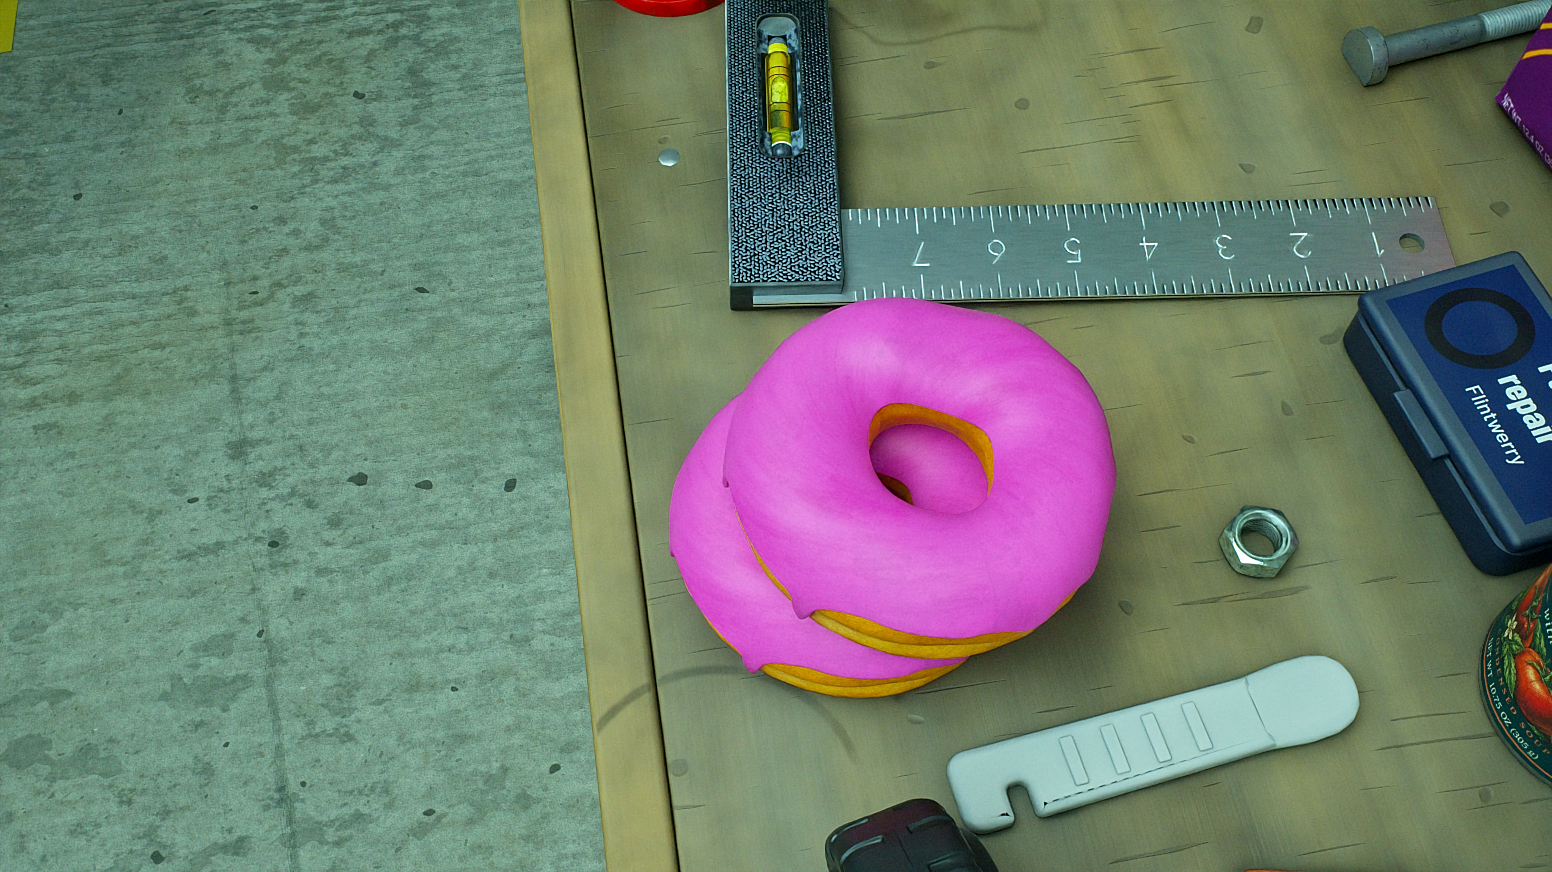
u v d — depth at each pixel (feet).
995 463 1.257
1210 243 1.606
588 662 1.410
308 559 4.733
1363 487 1.473
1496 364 1.438
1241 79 1.739
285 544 4.762
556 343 1.590
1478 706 1.359
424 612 4.630
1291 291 1.575
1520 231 1.619
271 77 5.761
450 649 4.566
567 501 4.806
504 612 4.621
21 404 5.057
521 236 5.341
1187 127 1.706
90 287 5.291
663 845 1.321
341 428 4.969
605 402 1.549
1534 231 1.619
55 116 5.697
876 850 1.111
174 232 5.401
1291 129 1.700
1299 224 1.618
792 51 1.737
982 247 1.604
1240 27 1.780
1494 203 1.639
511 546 4.733
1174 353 1.557
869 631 1.201
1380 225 1.617
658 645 1.414
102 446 4.964
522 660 4.541
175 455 4.938
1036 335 1.309
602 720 1.379
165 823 4.327
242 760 4.413
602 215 1.671
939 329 1.284
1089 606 1.420
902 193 1.673
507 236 5.343
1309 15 1.786
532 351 5.096
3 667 4.584
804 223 1.596
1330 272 1.587
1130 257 1.597
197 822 4.326
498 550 4.727
